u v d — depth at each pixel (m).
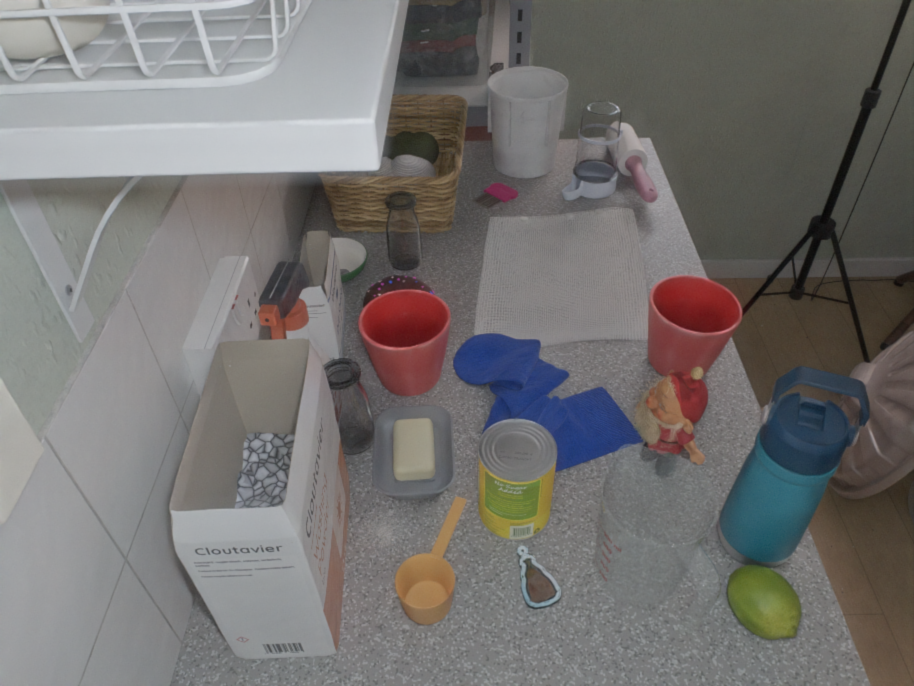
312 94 0.281
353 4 0.361
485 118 1.367
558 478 0.775
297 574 0.536
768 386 2.088
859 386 0.547
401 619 0.662
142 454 0.578
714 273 2.449
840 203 2.269
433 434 0.798
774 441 0.587
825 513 1.766
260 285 0.912
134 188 0.582
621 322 0.953
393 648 0.642
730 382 0.873
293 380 0.659
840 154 2.150
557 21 1.892
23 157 0.275
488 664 0.629
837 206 2.277
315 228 1.144
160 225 0.617
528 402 0.837
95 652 0.498
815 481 0.588
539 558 0.705
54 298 0.467
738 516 0.660
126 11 0.264
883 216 2.300
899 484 1.823
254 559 0.519
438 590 0.681
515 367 0.872
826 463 0.574
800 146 2.134
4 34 0.280
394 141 1.231
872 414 1.611
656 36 1.916
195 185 0.697
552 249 1.085
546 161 1.229
